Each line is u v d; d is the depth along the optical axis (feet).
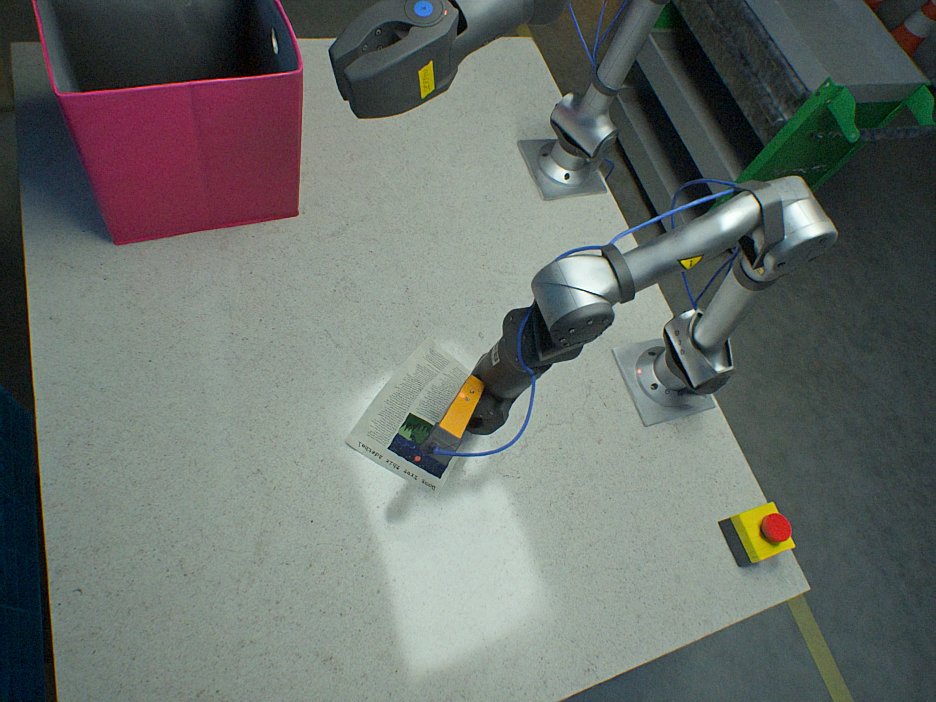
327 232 3.302
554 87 4.286
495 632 2.620
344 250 3.278
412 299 3.247
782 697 5.209
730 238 1.861
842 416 6.733
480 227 3.573
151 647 2.300
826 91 4.934
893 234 8.375
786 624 5.508
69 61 2.981
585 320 1.906
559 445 3.081
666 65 6.548
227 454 2.674
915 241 8.427
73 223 2.970
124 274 2.920
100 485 2.498
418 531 2.728
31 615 3.746
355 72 1.934
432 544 2.718
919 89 5.258
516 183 3.796
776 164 5.713
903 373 7.253
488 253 3.504
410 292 3.263
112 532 2.435
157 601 2.369
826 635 5.555
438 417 2.905
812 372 6.908
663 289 6.909
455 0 2.016
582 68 8.306
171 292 2.938
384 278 3.262
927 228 8.626
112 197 2.699
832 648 5.514
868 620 5.723
